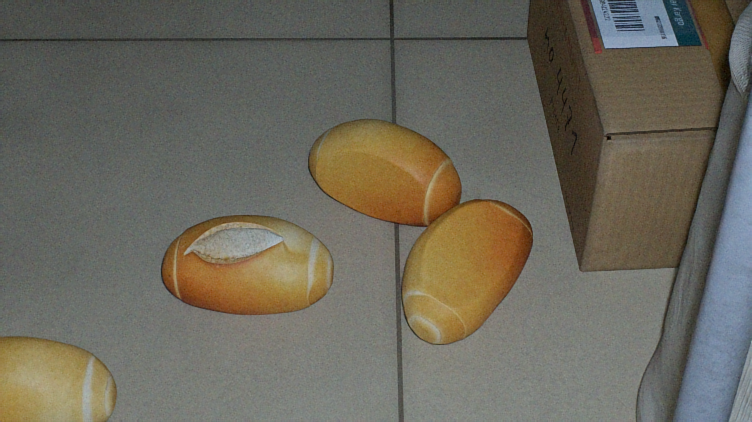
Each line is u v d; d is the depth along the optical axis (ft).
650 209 3.131
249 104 3.762
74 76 3.853
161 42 3.965
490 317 3.200
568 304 3.229
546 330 3.171
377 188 3.324
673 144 2.982
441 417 2.991
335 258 3.339
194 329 3.176
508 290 3.110
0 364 2.780
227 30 4.006
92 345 3.141
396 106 3.755
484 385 3.055
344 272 3.305
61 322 3.192
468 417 2.991
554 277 3.292
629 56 3.150
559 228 3.412
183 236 3.173
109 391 2.867
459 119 3.715
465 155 3.609
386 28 4.012
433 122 3.706
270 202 3.482
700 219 2.442
